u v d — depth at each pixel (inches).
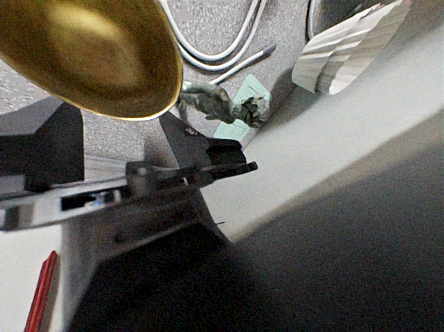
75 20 2.39
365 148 9.78
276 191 15.22
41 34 2.23
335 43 6.49
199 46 6.20
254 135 16.27
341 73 9.15
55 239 18.79
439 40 7.38
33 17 2.05
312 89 8.83
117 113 2.85
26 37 2.02
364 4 9.31
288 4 6.77
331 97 11.00
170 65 2.75
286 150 14.05
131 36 2.73
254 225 17.93
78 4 2.20
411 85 8.15
